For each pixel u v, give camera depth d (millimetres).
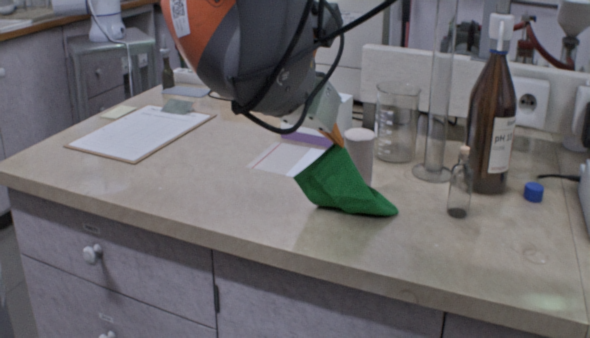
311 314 797
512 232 790
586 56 2481
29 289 1129
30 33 2457
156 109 1324
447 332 706
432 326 714
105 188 927
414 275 694
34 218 1030
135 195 903
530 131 1207
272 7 457
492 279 682
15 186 993
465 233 789
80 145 1106
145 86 3608
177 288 906
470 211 852
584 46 2470
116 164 1023
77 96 2736
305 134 1117
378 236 784
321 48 1337
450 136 1166
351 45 1301
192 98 1418
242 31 464
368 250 750
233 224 816
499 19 819
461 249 749
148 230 890
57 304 1096
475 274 693
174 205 871
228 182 949
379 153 1036
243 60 480
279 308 821
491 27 836
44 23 2501
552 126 1003
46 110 2632
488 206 867
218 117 1273
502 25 764
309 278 776
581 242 760
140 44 2428
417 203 878
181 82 1566
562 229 796
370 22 1260
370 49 1118
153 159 1044
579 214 840
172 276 901
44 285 1095
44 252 1053
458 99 1071
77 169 1003
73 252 1007
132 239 916
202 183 946
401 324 734
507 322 641
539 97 959
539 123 974
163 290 924
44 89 2597
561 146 1123
